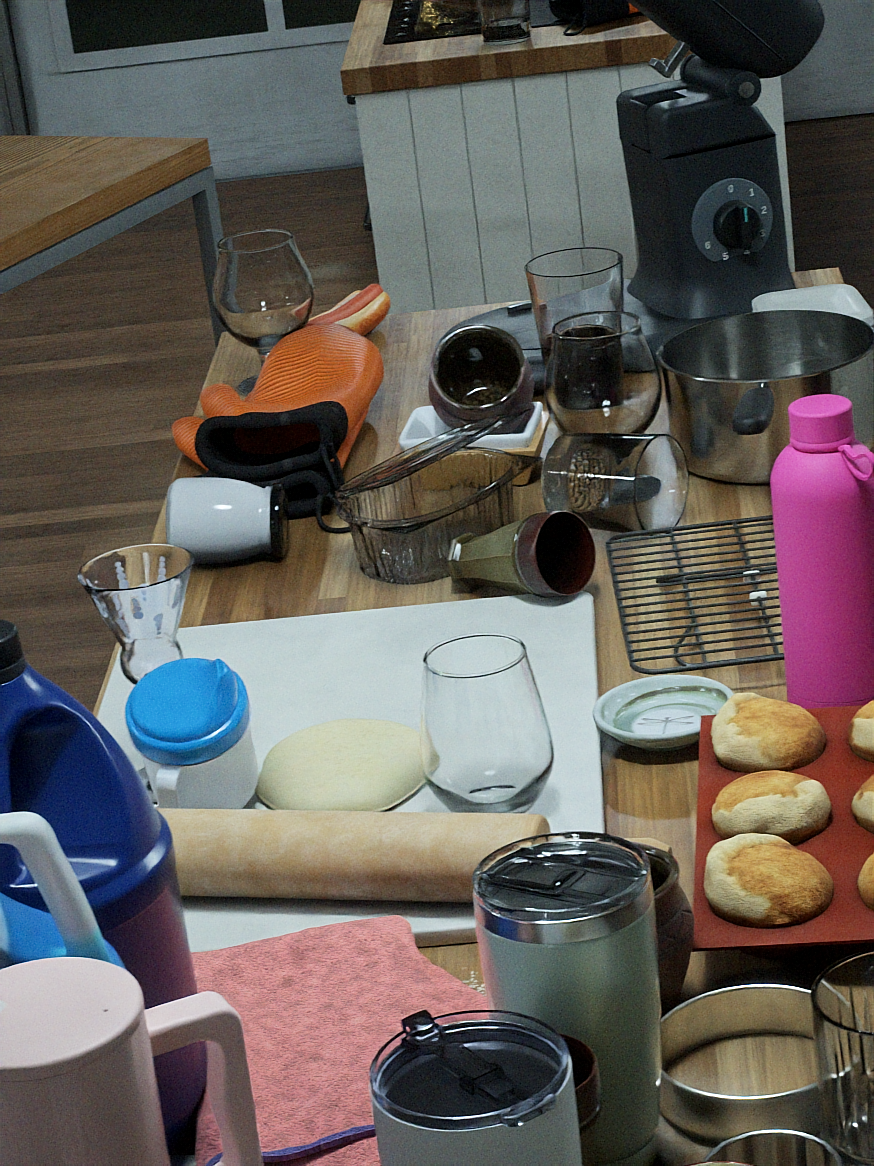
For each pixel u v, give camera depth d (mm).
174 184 3381
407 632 2093
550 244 4120
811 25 2603
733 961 1625
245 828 1716
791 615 1867
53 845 1289
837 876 1631
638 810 1812
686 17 2561
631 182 2691
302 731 1908
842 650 1858
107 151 3424
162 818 1486
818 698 1877
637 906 1377
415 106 4047
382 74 4018
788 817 1668
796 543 1839
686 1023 1537
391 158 4078
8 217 3181
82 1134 1171
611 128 4051
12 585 4842
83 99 7264
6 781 1404
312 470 2401
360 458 2494
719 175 2617
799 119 7163
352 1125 1463
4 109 7217
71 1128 1168
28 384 5895
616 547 2230
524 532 2095
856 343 2390
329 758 1860
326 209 6927
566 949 1365
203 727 1775
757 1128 1448
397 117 4054
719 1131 1455
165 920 1455
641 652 2039
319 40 7179
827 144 6931
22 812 1290
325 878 1698
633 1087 1405
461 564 2164
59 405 5738
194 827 1725
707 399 2297
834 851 1659
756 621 2065
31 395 5823
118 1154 1184
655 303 2681
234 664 2076
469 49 4041
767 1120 1446
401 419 2578
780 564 1862
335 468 2412
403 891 1690
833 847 1664
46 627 4648
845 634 1854
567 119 4047
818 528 1826
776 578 2065
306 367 2564
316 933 1628
